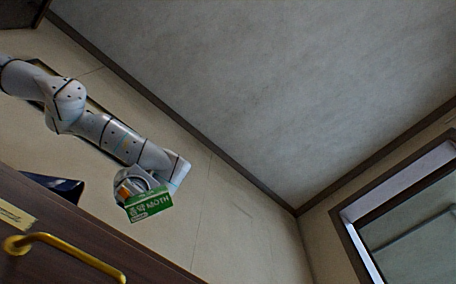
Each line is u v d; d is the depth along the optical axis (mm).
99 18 1596
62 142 1024
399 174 1778
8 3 1121
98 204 951
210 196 1524
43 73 730
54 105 718
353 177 2062
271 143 1981
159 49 1676
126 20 1599
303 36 1629
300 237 2056
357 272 1541
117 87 1603
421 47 1651
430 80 1747
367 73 1730
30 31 1357
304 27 1606
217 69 1730
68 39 1572
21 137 912
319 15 1574
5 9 1131
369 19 1581
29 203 323
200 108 1858
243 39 1642
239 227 1522
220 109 1859
